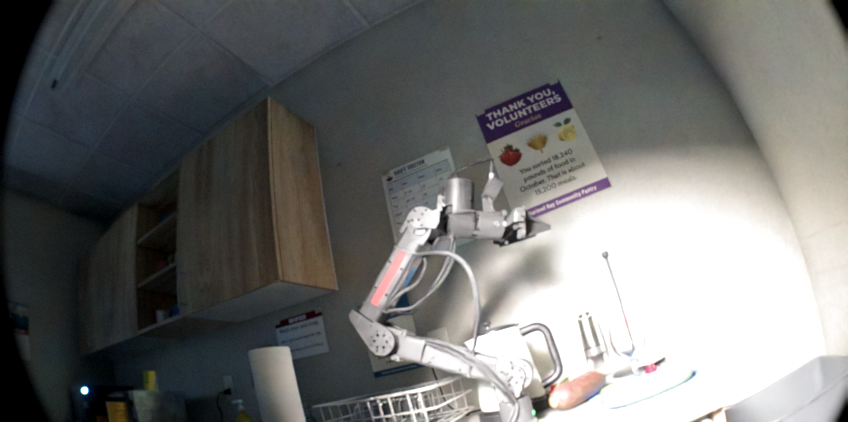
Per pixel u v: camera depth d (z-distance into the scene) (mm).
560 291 1161
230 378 1556
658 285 1050
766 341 857
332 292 1459
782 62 684
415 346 743
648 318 1038
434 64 1554
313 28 1661
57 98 1266
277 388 771
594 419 554
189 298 1329
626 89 1231
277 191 1304
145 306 1569
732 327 920
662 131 1151
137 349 1819
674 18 1213
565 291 1155
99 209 2296
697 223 1043
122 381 1993
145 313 1553
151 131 1854
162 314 1556
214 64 1638
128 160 1982
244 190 1329
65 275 1926
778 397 747
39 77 1079
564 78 1328
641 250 1096
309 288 1331
